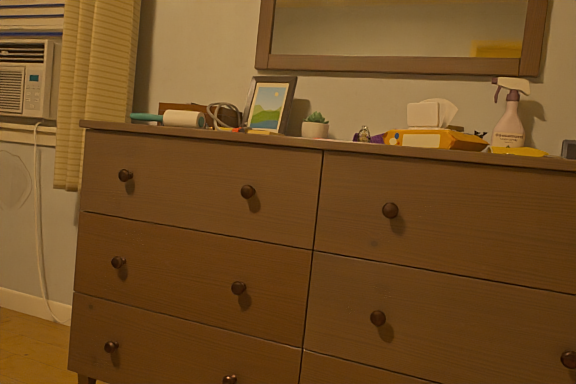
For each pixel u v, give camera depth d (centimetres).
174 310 126.3
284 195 114.3
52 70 205.7
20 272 213.2
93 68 170.4
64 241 203.5
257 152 116.7
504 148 123.4
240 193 115.5
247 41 170.5
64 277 203.8
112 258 129.8
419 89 149.1
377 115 154.0
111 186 133.2
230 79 173.2
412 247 103.6
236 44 172.1
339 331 109.9
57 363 168.3
